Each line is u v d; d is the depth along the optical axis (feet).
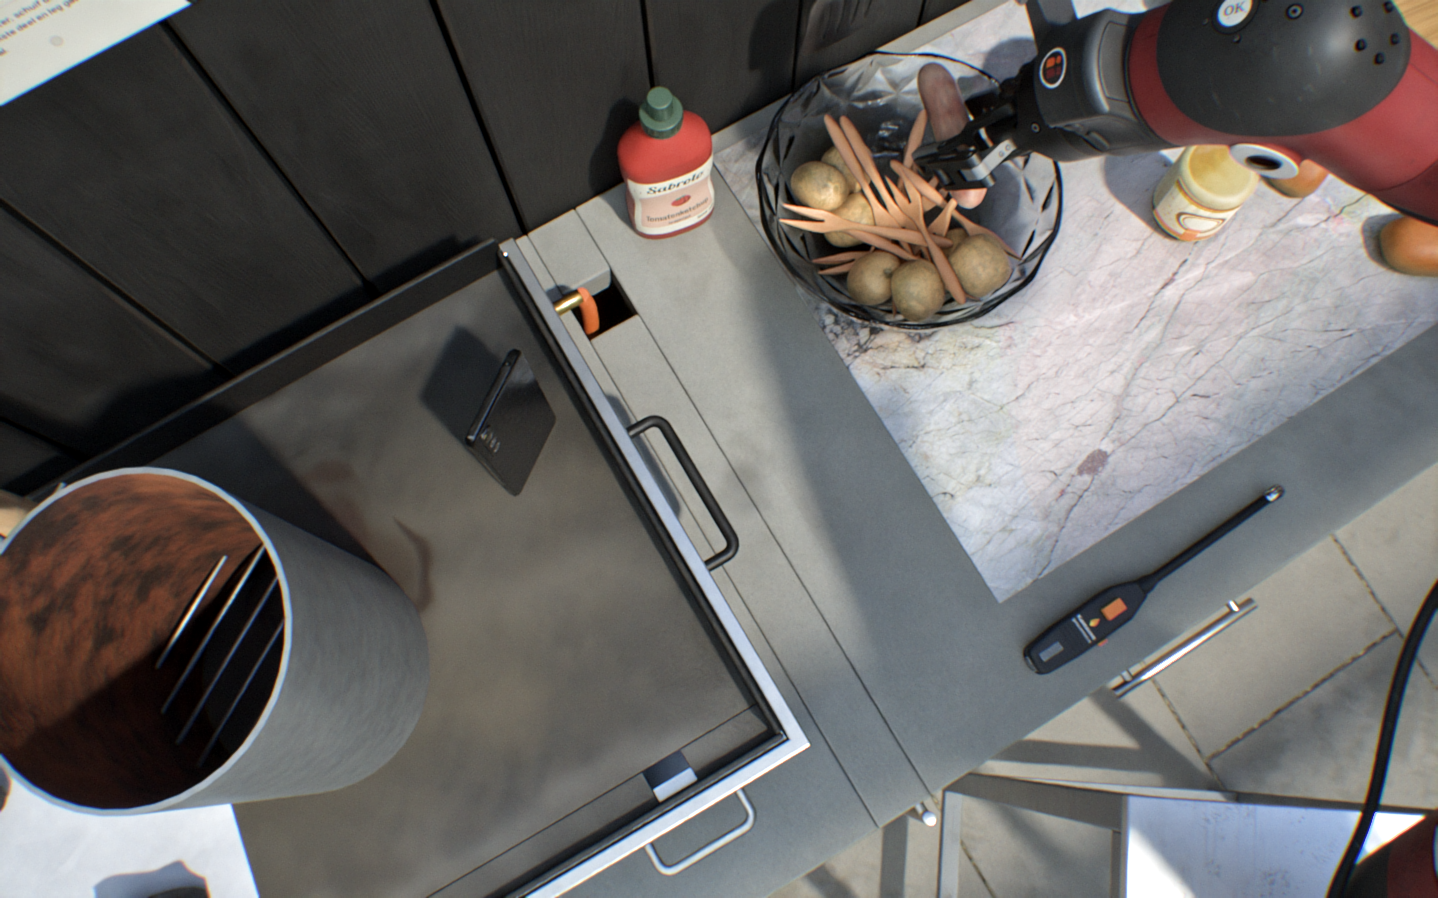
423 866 2.544
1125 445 3.258
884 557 3.199
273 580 2.478
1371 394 3.300
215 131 2.351
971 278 3.116
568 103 2.986
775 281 3.414
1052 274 3.396
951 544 3.205
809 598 3.174
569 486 2.766
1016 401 3.296
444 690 2.645
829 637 3.144
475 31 2.527
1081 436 3.267
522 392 2.440
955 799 5.416
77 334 2.689
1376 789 1.850
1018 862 5.749
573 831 2.570
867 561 3.197
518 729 2.621
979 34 3.611
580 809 2.583
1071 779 5.850
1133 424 3.274
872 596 3.171
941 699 3.096
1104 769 5.860
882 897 5.716
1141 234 3.426
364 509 2.758
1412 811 3.943
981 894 5.711
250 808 2.580
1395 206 2.138
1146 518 3.215
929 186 3.287
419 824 2.568
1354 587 6.079
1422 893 1.601
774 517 3.232
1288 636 6.018
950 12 3.648
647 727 2.618
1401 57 1.836
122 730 2.203
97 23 1.930
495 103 2.811
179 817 2.575
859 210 3.282
